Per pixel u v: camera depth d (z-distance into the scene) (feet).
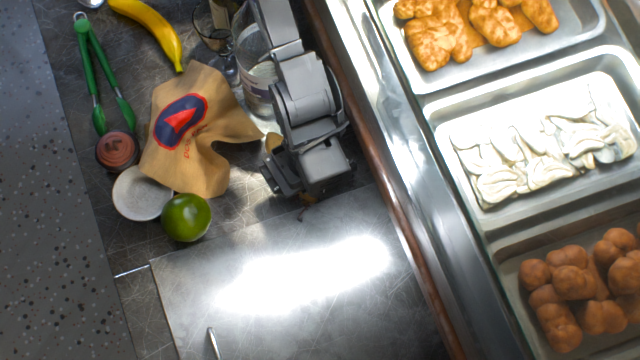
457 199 2.536
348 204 3.971
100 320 6.761
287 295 3.822
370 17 2.796
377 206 3.967
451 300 3.062
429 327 3.771
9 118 7.373
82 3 4.312
